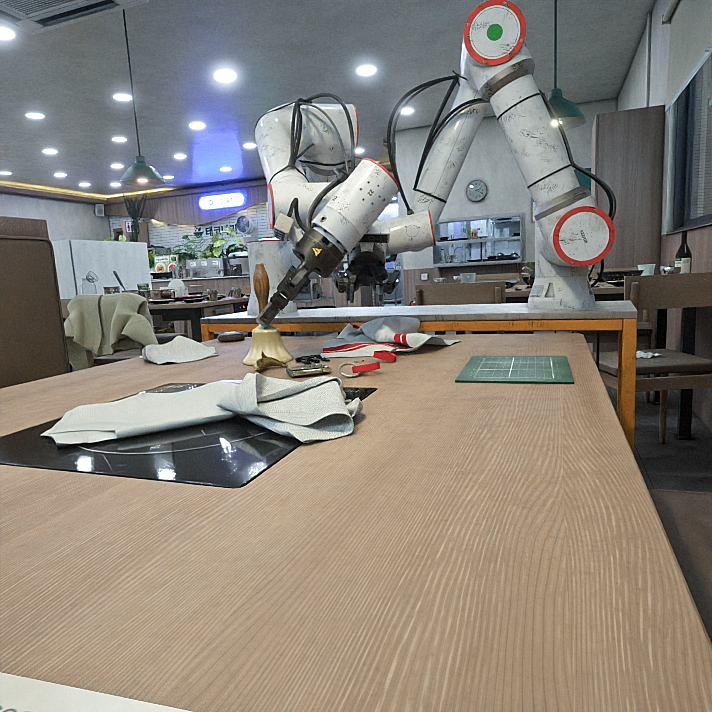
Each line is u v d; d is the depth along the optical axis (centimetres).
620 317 108.7
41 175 905.9
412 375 69.6
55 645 20.8
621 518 28.4
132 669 19.3
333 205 85.0
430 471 36.4
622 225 391.5
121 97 549.5
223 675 18.7
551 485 33.1
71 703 17.4
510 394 56.6
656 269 388.7
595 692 17.1
